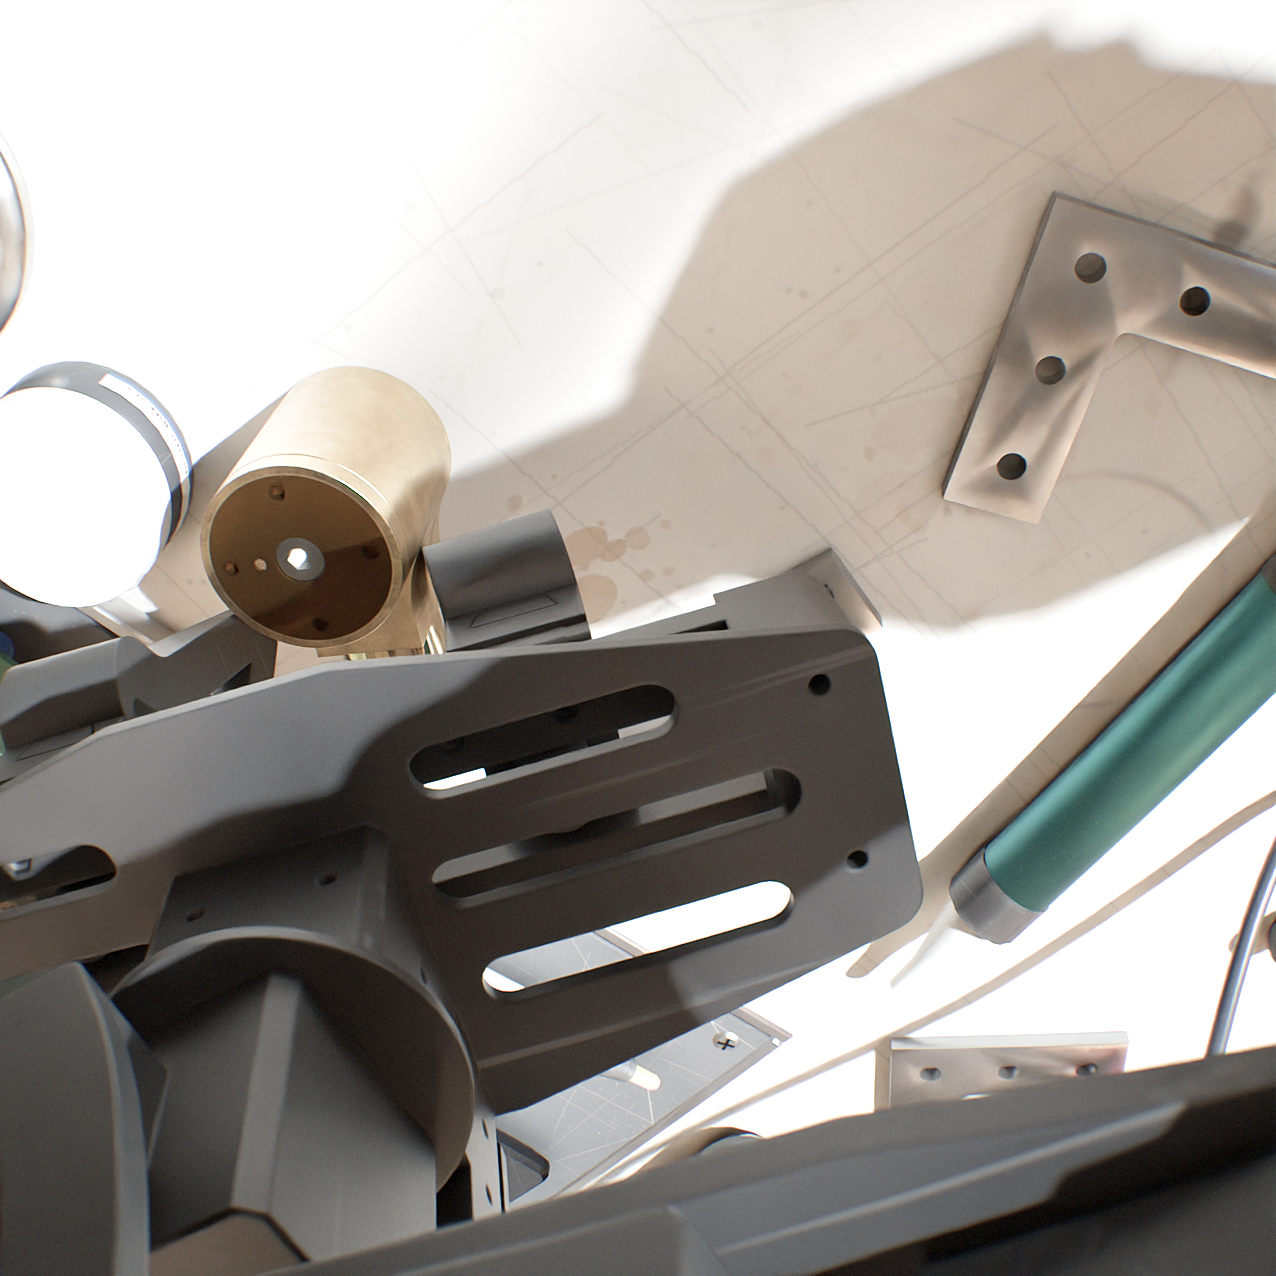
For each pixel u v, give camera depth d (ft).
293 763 0.537
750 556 0.922
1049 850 0.961
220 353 0.874
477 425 0.887
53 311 0.867
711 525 0.912
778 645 0.544
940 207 0.783
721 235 0.805
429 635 0.911
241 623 0.848
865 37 0.734
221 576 0.804
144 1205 0.289
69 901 0.546
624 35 0.746
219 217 0.824
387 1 0.745
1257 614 0.854
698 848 0.571
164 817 0.538
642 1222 0.234
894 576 0.920
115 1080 0.325
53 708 0.653
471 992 0.582
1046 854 0.962
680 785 0.560
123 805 0.534
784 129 0.767
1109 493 0.871
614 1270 0.227
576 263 0.822
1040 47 0.726
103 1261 0.262
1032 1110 0.227
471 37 0.753
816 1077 1.201
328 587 0.802
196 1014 0.433
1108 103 0.739
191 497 0.920
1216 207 0.764
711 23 0.738
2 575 0.887
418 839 0.554
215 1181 0.349
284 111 0.784
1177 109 0.736
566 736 0.599
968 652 0.947
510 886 0.575
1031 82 0.738
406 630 0.879
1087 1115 0.223
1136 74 0.728
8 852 0.535
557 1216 0.247
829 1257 0.241
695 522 0.912
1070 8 0.713
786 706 0.554
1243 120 0.734
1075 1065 1.146
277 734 0.532
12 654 0.988
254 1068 0.389
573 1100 1.207
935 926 1.045
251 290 0.849
